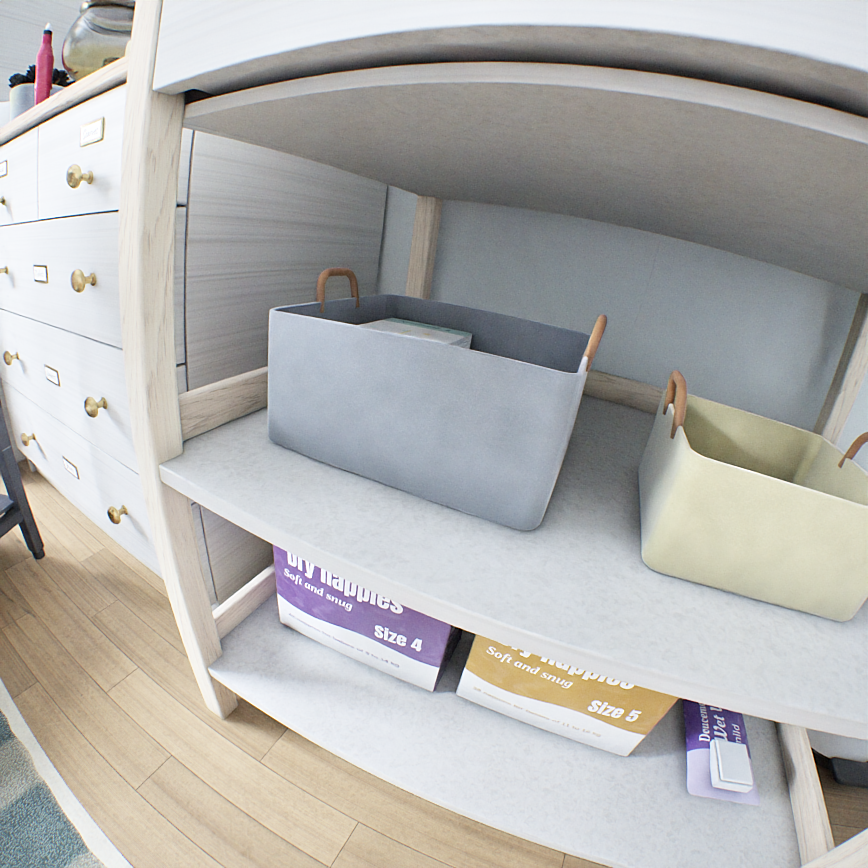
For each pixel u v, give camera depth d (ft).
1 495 2.077
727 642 0.742
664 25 0.380
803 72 0.353
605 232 2.135
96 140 1.370
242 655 1.619
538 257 2.338
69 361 1.965
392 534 1.021
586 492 1.318
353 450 1.216
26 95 1.733
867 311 1.494
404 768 1.266
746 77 0.441
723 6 0.340
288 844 1.222
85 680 1.654
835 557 0.740
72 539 2.552
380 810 1.421
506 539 1.053
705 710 1.380
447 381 1.034
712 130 0.550
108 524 2.349
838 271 1.284
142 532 2.118
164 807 1.233
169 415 1.134
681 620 0.809
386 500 1.154
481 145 1.016
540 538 1.070
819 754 1.481
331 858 1.200
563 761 1.317
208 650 1.509
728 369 2.067
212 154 1.336
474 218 2.411
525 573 0.939
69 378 2.020
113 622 2.039
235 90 0.828
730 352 2.036
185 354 1.569
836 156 0.459
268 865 1.128
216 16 0.617
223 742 1.584
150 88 0.739
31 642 1.731
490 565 0.955
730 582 0.874
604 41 0.446
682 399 1.004
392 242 2.669
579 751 1.356
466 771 1.273
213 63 0.655
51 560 2.315
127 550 2.591
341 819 1.360
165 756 1.441
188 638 1.460
